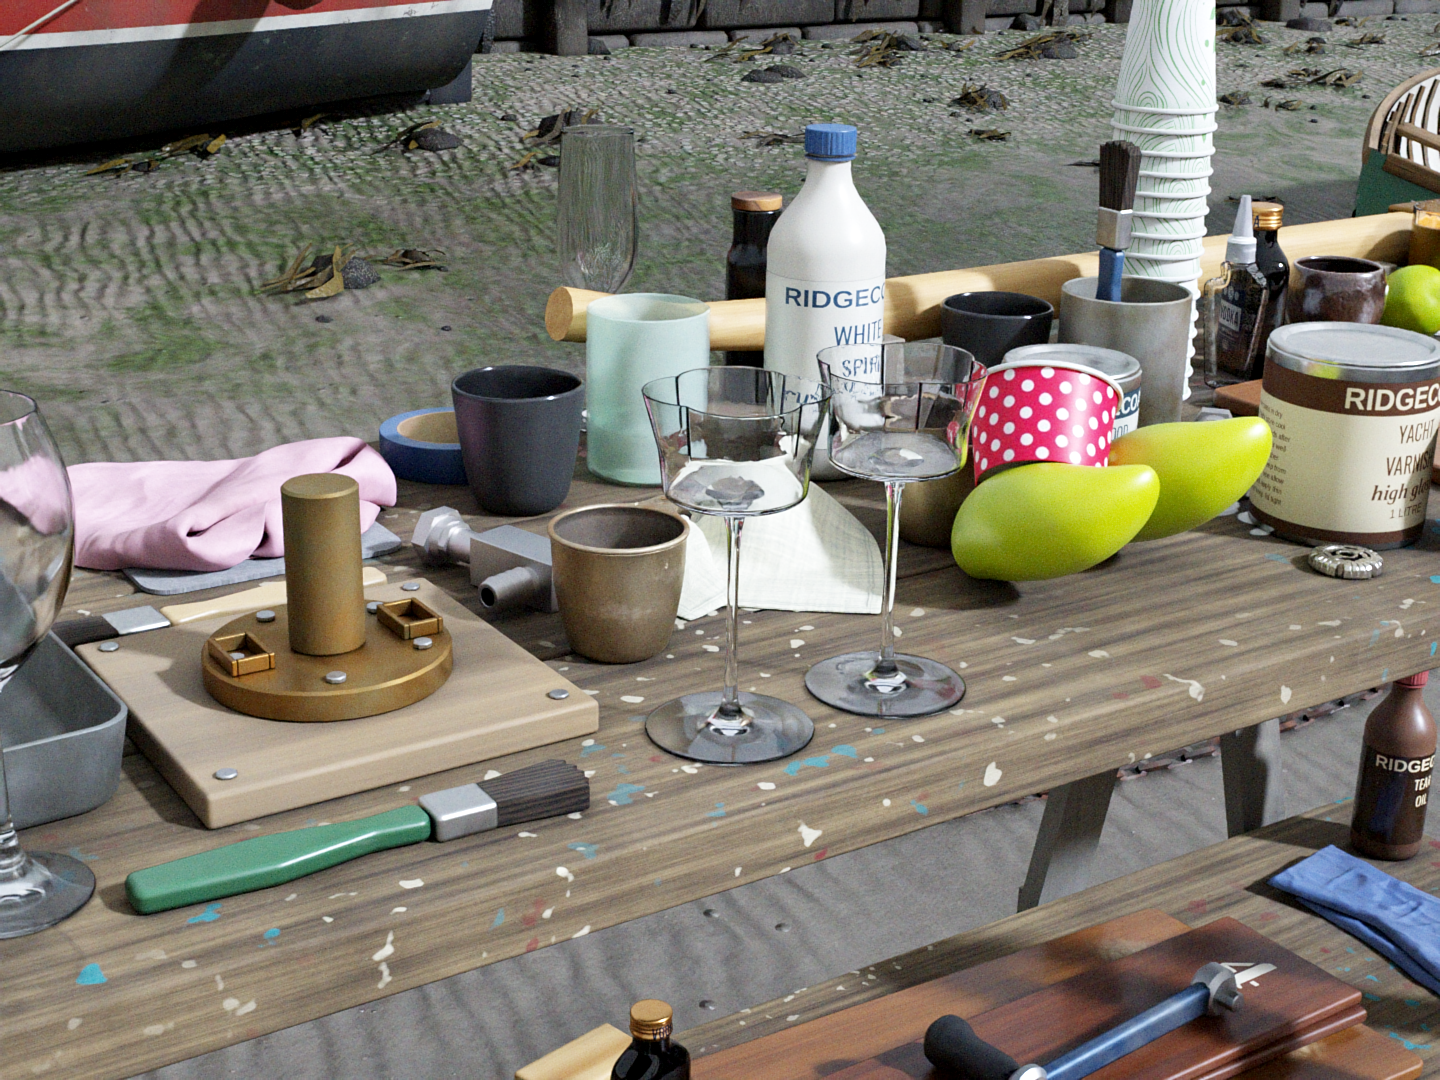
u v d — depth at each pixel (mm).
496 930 857
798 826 936
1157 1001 1661
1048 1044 1600
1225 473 1161
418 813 883
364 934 820
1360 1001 1745
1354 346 1271
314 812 910
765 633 1119
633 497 1341
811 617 1143
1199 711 1074
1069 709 1031
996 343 1495
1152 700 1050
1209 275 1717
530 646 1096
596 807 920
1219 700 1081
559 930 876
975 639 1117
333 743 937
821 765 965
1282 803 2095
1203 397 1598
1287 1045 1629
